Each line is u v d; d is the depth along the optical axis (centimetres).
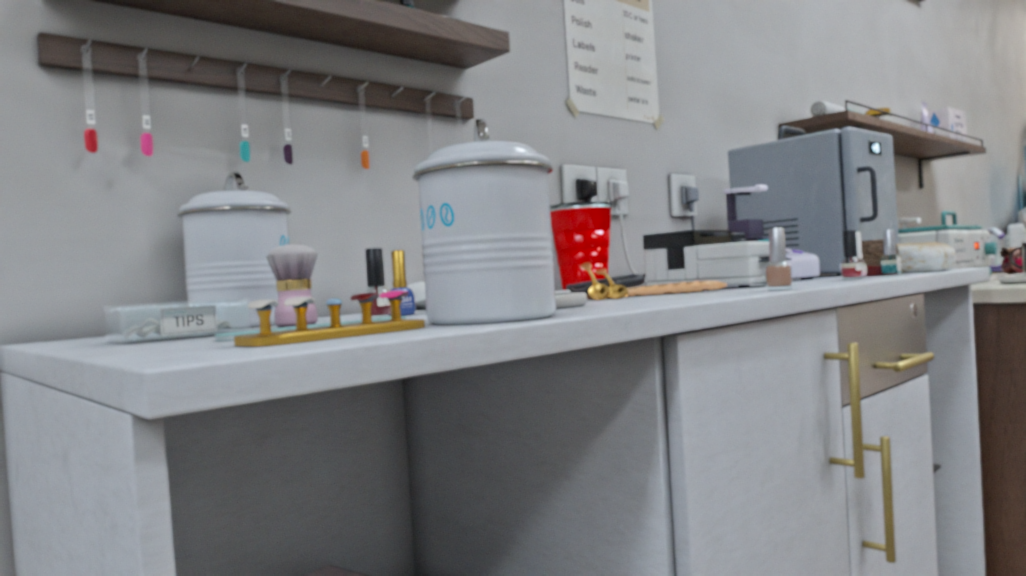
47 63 73.4
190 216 75.4
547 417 80.4
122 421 39.4
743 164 146.6
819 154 134.6
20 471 64.7
